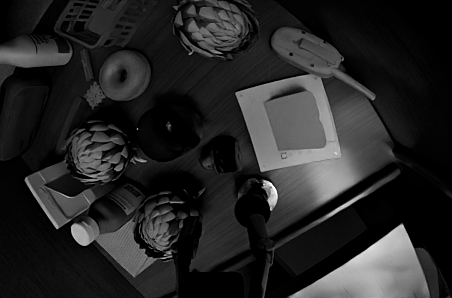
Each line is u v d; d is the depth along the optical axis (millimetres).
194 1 164
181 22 189
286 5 181
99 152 302
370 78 172
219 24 182
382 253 301
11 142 398
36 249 481
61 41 295
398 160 251
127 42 297
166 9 246
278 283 1545
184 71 307
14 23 251
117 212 371
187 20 185
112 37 254
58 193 435
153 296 619
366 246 313
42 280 462
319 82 237
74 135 292
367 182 287
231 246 450
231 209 410
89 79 355
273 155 321
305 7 146
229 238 442
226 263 475
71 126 430
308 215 362
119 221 370
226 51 243
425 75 64
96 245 597
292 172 337
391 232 278
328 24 145
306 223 352
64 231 554
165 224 328
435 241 841
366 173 287
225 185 390
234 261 452
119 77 324
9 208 465
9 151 413
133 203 405
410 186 880
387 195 974
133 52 281
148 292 617
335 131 266
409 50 59
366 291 345
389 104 174
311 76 237
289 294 417
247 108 297
